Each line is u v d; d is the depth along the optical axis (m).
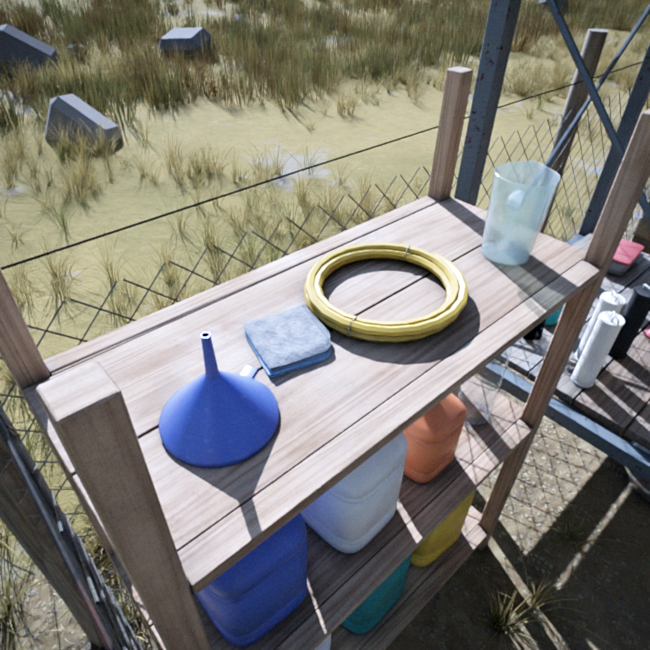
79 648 1.381
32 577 1.528
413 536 0.998
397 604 1.369
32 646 1.383
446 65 6.915
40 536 1.029
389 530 1.007
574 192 3.560
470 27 8.668
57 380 0.308
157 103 5.346
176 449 0.583
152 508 0.377
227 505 0.540
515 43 8.076
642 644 1.408
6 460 0.874
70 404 0.293
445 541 1.420
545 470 1.856
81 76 5.694
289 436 0.614
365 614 1.226
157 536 0.398
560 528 1.677
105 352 0.729
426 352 0.739
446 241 1.000
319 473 0.573
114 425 0.312
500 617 1.458
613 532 1.669
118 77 5.617
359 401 0.661
